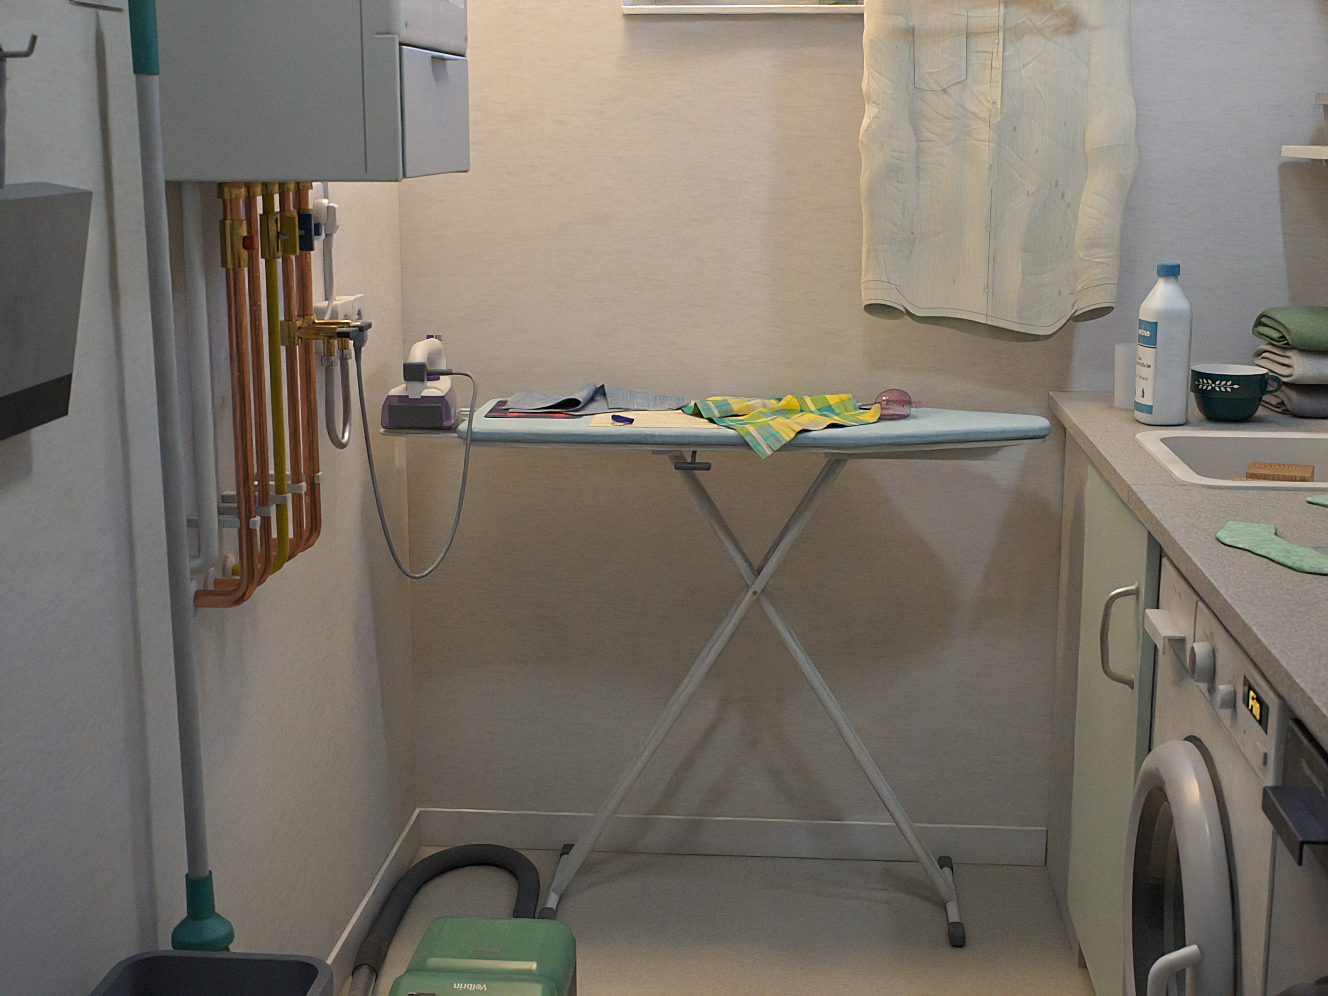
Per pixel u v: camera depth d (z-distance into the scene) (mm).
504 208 3208
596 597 3340
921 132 3021
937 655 3311
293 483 2346
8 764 1687
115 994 1847
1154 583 2318
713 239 3190
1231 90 3070
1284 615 1733
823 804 3386
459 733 3415
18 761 1709
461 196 3210
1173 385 2805
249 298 2160
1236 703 1877
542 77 3156
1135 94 3084
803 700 3348
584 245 3210
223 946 2045
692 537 3302
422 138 2078
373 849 3117
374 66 1969
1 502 1663
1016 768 3343
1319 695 1490
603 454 3284
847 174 3149
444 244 3229
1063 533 3217
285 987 1896
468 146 2352
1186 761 2014
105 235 1895
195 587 2170
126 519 1967
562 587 3341
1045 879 3308
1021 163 3005
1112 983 2507
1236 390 2821
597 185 3187
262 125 1992
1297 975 1641
